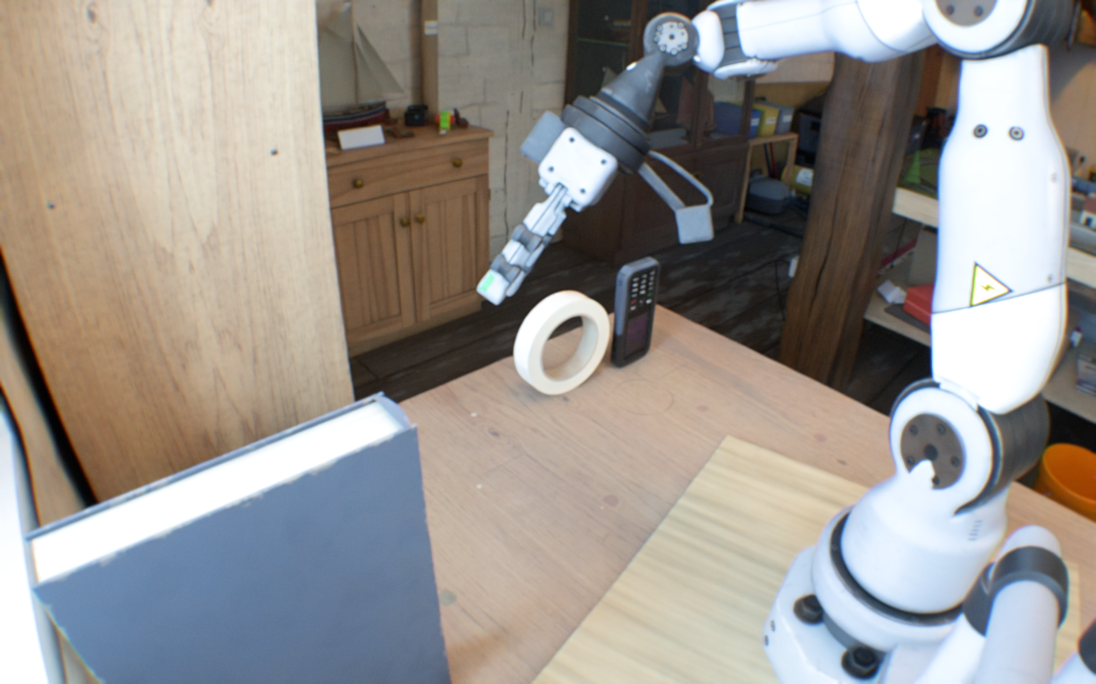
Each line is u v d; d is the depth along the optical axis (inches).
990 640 4.88
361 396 83.51
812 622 15.46
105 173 17.42
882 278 96.35
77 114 16.10
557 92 118.25
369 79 86.24
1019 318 10.31
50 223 16.67
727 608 18.08
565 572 19.71
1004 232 10.15
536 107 116.20
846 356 80.89
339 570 11.33
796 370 83.51
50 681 9.01
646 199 119.85
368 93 87.04
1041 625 4.71
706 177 130.66
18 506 12.52
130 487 21.68
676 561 19.74
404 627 13.32
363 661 12.82
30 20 13.99
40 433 17.13
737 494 22.53
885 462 24.67
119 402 20.37
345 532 11.09
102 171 17.33
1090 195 73.98
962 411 11.41
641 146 17.17
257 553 9.87
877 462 24.68
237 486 9.73
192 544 8.92
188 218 20.01
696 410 27.66
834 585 14.18
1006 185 9.93
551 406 27.56
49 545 8.01
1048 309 10.20
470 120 107.58
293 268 23.63
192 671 9.68
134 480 21.72
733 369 30.67
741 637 17.13
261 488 9.75
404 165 83.54
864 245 70.87
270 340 24.05
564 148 16.88
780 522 21.28
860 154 67.31
